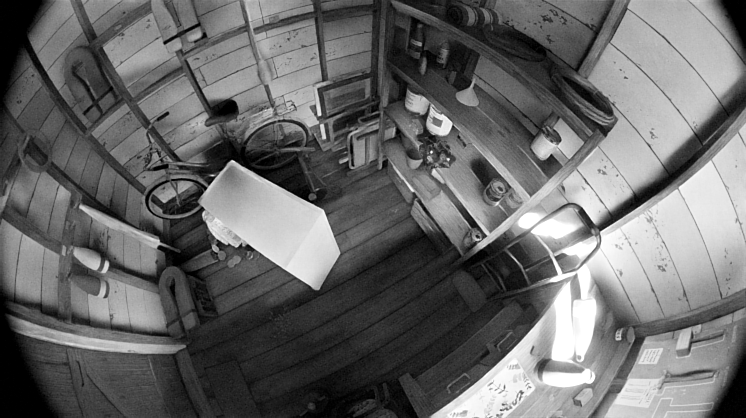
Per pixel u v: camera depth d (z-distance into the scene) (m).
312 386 1.290
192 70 1.207
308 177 1.813
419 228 1.955
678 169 0.392
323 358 1.406
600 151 0.750
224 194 1.152
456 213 1.634
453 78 1.098
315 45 1.692
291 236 1.064
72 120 0.573
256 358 1.342
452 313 1.615
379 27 1.757
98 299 0.612
